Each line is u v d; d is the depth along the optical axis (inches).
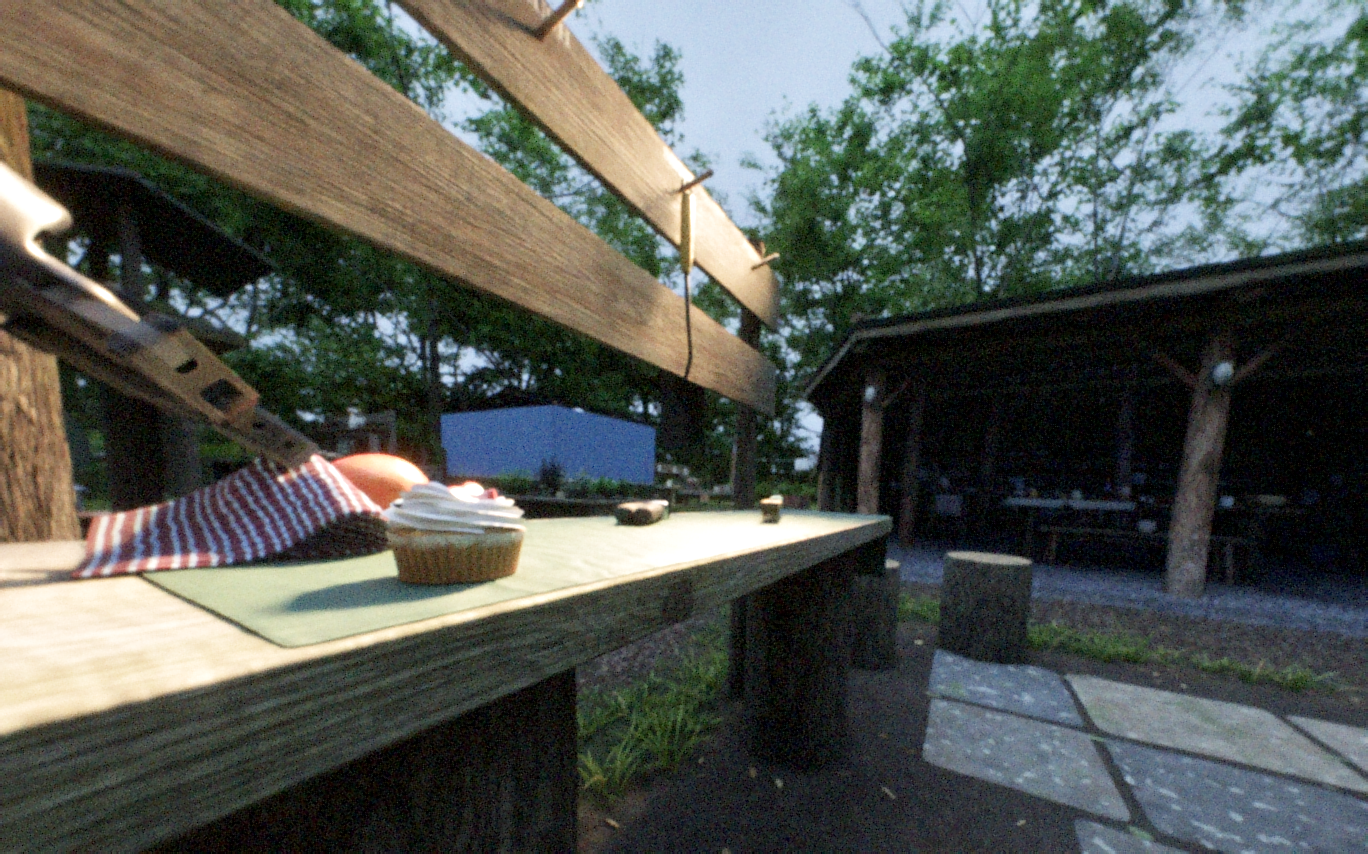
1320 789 40.51
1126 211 590.76
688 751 41.23
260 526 10.10
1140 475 335.79
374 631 6.03
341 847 7.48
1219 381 118.66
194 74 13.04
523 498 101.20
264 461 10.50
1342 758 45.89
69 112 11.48
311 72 15.26
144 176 447.22
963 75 898.28
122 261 42.36
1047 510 378.14
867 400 161.43
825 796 36.86
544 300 24.10
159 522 9.65
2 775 3.55
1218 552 161.93
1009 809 36.21
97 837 3.98
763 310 48.63
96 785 3.95
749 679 43.56
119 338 7.23
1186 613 108.23
